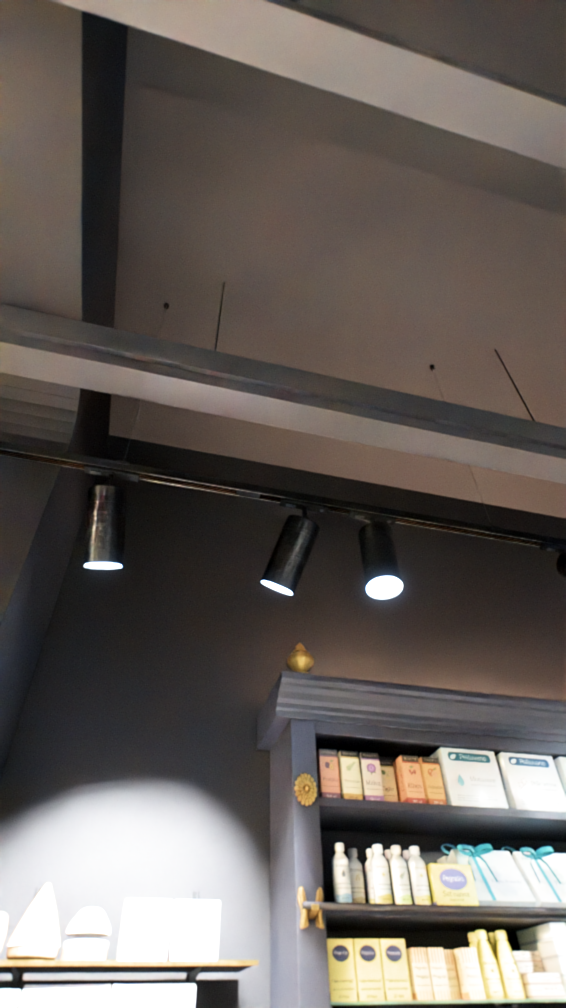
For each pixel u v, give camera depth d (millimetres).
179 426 3484
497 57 2208
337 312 2964
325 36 1368
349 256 2754
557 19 2129
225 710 2496
